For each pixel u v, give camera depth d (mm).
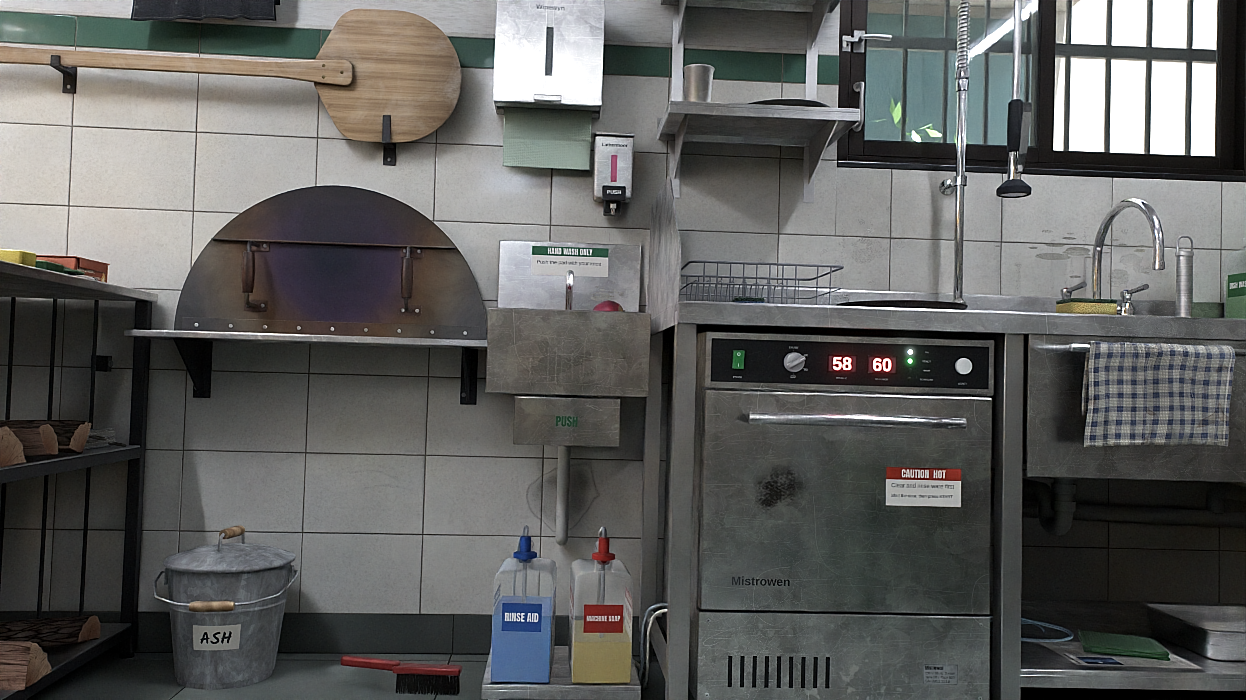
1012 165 2226
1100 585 2617
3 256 1891
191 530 2474
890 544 1918
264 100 2518
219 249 2437
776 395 1913
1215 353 1877
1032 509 2538
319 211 2455
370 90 2472
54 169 2480
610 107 2574
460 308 2470
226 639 2180
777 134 2550
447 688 2182
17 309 2464
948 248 2619
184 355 2351
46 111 2483
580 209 2560
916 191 2619
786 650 1903
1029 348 1929
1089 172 2652
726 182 2587
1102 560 2619
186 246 2494
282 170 2515
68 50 2420
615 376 2215
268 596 2232
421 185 2536
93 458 2177
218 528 2477
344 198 2460
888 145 2675
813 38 2591
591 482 2540
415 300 2463
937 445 1930
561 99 2416
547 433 2197
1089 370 1865
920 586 1919
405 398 2517
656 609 2540
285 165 2516
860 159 2663
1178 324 1943
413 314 2459
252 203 2508
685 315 1882
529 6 2440
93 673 2285
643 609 2476
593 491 2540
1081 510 2546
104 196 2485
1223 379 1877
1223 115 2769
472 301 2472
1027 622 2289
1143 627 2304
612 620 2100
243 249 2441
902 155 2677
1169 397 1862
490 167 2549
